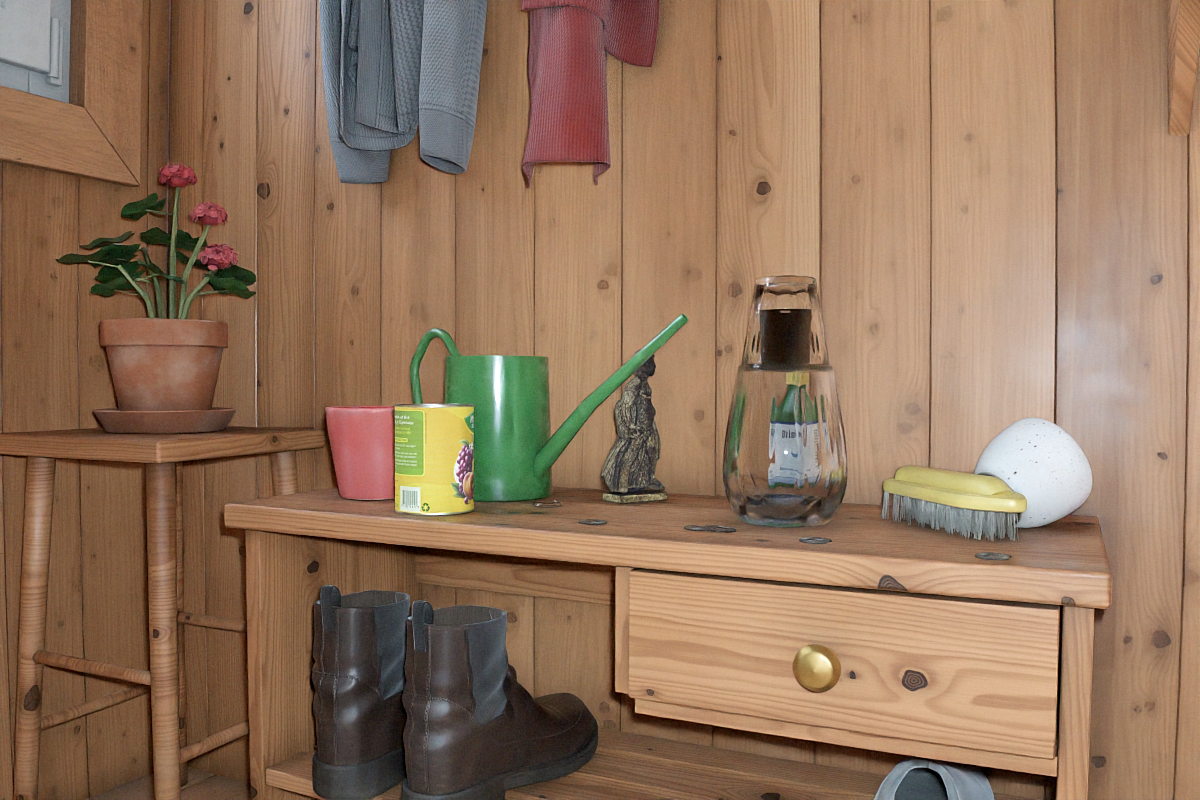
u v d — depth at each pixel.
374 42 1.078
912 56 0.962
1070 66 0.898
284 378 1.335
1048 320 0.912
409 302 1.239
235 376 1.376
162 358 1.136
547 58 0.991
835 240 1.000
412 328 1.238
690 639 0.759
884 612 0.693
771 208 1.029
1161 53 0.863
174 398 1.152
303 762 1.008
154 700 1.044
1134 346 0.879
